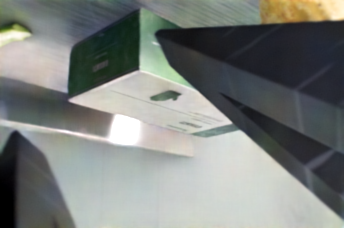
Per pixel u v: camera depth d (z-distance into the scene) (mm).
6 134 583
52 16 421
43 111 587
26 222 62
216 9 408
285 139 70
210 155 834
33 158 81
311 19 310
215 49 68
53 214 74
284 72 55
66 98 615
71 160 636
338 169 67
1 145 576
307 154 68
